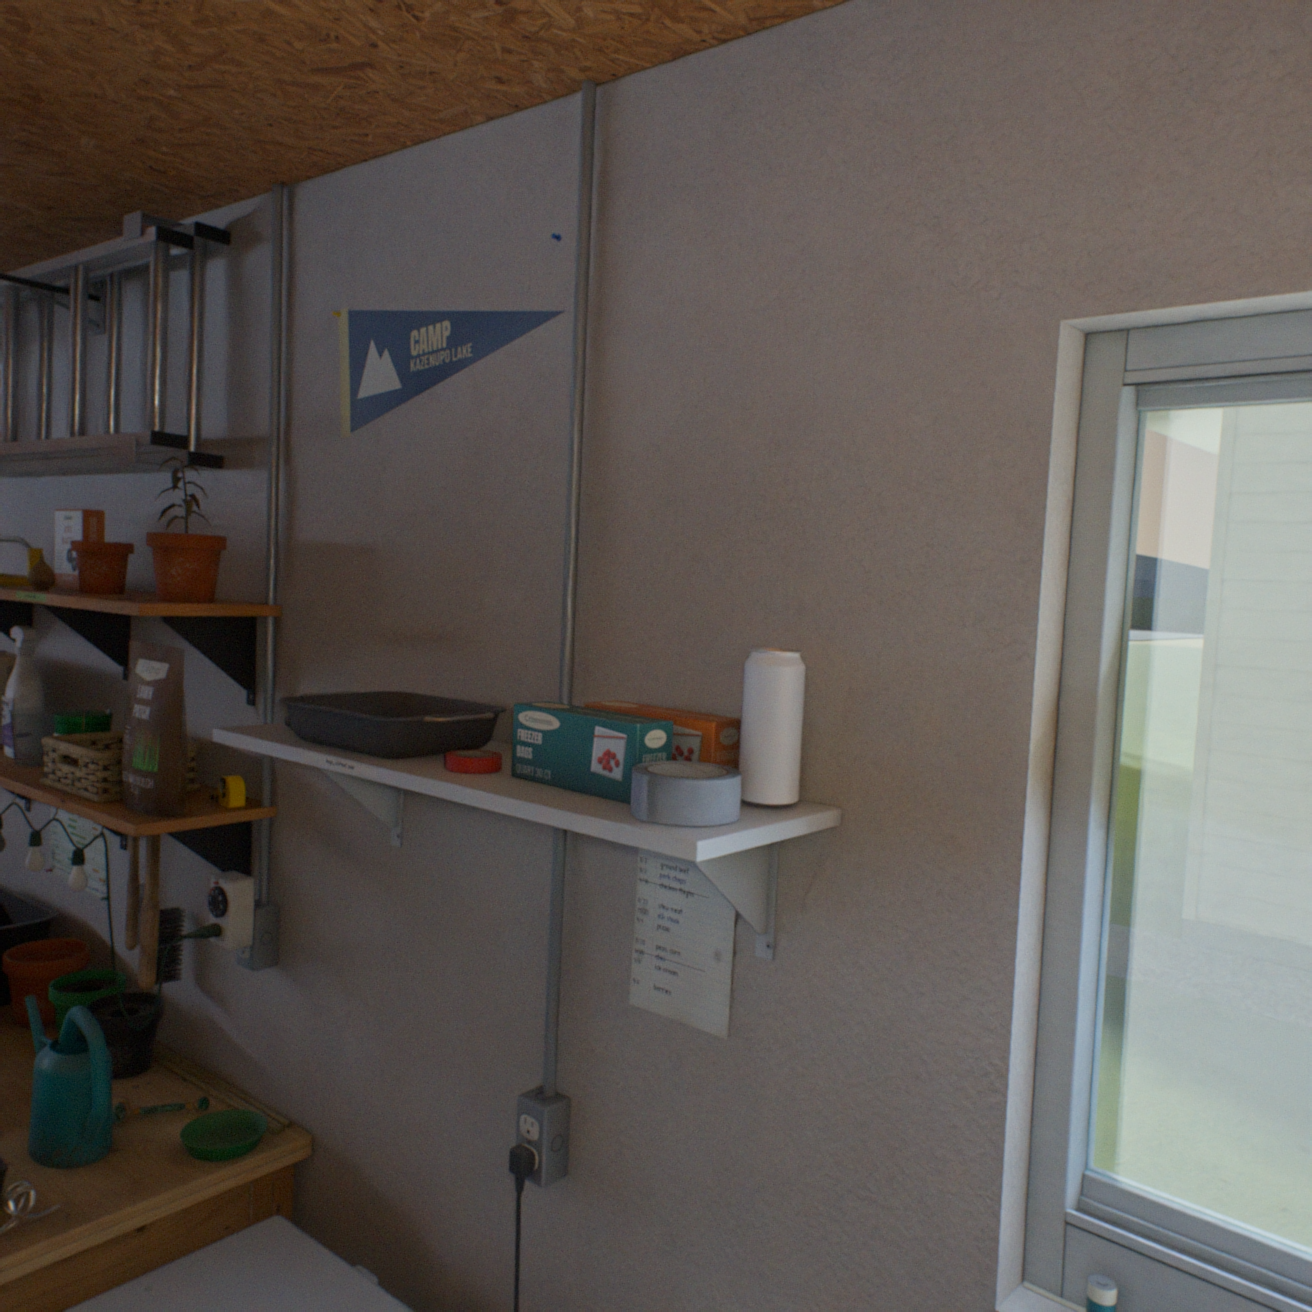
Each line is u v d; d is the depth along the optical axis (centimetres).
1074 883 113.3
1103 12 104.0
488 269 157.8
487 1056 161.7
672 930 138.8
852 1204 123.7
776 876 128.6
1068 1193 115.1
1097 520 111.0
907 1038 118.9
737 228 130.5
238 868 200.5
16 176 192.0
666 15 125.3
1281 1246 106.6
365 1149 180.9
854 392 121.1
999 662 111.4
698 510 135.0
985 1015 113.3
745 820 114.5
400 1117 174.9
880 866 120.4
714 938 134.6
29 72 149.9
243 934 189.8
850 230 121.1
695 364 134.8
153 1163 179.0
